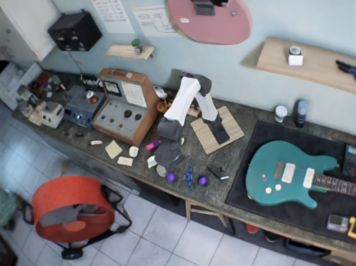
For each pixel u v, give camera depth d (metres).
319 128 1.168
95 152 1.533
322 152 1.095
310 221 0.951
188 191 1.221
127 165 1.409
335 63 0.753
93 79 1.893
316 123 1.189
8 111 3.794
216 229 1.836
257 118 1.320
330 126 1.142
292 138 1.190
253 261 1.619
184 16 0.880
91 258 1.983
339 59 0.757
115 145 1.497
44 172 2.702
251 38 0.977
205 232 1.853
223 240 1.777
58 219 1.747
